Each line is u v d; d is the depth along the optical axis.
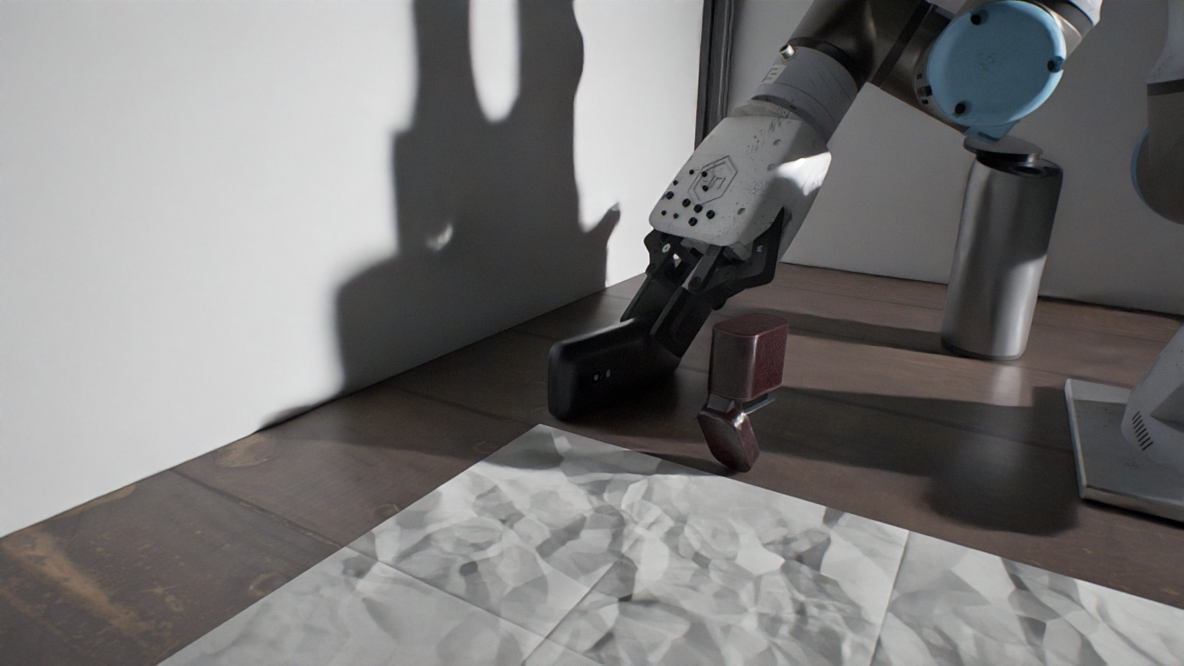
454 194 0.523
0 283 0.293
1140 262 0.718
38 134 0.295
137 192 0.333
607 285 0.756
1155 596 0.292
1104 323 0.675
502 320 0.603
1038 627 0.272
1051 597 0.289
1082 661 0.256
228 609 0.270
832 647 0.259
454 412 0.445
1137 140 0.695
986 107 0.372
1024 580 0.299
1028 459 0.405
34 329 0.306
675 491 0.361
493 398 0.468
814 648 0.259
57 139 0.302
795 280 0.810
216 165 0.364
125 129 0.324
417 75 0.471
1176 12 0.439
